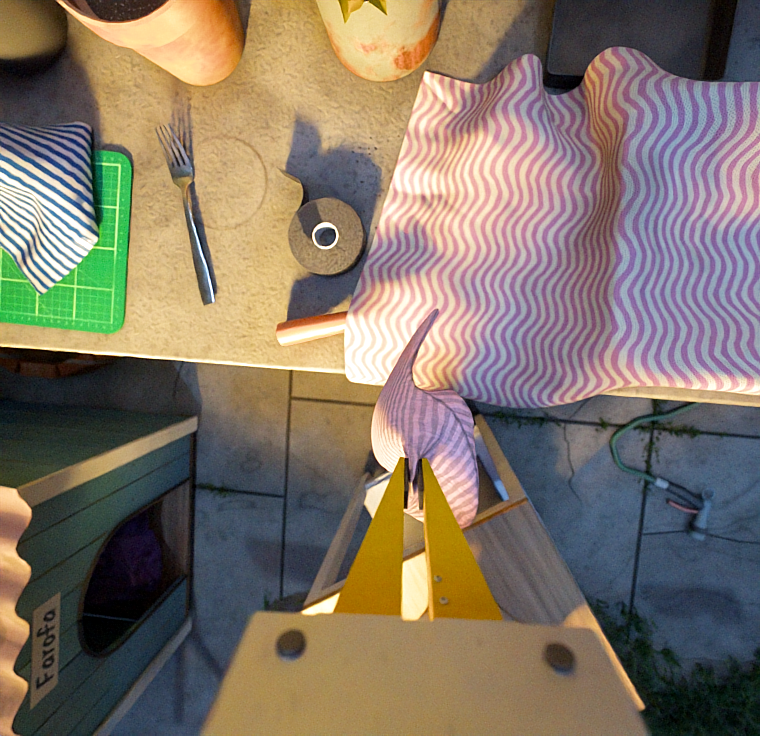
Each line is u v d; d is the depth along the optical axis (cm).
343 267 48.8
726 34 43.4
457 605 12.6
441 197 47.2
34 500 81.7
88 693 101.9
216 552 147.8
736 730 134.6
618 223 37.0
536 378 46.0
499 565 69.6
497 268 46.7
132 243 53.5
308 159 50.8
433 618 12.1
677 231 38.8
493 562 69.7
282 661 8.9
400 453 22.9
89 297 54.1
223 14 43.6
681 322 38.3
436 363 49.5
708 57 45.5
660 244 38.0
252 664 8.8
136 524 138.8
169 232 53.0
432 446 22.0
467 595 13.0
